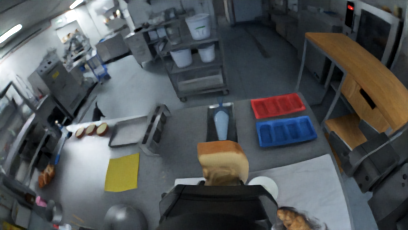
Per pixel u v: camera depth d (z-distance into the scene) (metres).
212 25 3.358
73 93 2.810
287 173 0.428
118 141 0.737
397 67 0.463
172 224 0.064
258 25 4.003
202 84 1.993
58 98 2.363
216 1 5.271
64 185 0.580
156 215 0.442
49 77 2.118
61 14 2.674
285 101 0.661
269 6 3.293
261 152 0.530
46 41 2.351
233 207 0.102
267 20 3.680
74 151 0.761
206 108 0.761
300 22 1.857
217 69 2.269
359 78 0.527
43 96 2.099
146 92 2.683
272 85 2.051
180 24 2.754
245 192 0.123
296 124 0.547
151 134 0.598
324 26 1.314
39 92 2.173
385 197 0.065
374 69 0.526
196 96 2.260
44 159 0.772
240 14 4.113
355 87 0.572
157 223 0.419
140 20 3.225
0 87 1.143
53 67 2.213
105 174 0.602
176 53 1.743
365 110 0.505
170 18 2.772
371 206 0.085
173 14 2.878
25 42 1.677
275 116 0.625
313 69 1.880
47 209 0.428
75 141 0.829
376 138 0.128
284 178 0.420
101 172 0.614
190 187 0.142
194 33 1.588
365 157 0.121
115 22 4.274
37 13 1.477
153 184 0.533
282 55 2.560
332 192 0.323
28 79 1.879
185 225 0.060
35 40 1.991
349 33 1.009
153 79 2.962
